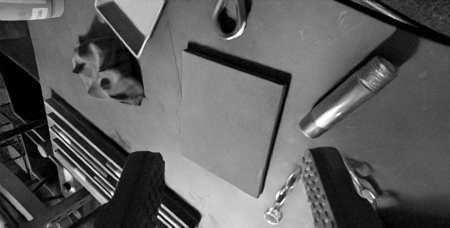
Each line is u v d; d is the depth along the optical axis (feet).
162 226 1.527
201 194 1.250
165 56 1.020
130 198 0.255
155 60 1.061
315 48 0.690
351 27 0.625
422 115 0.613
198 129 1.035
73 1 1.221
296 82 0.757
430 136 0.622
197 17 0.863
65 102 1.712
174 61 1.003
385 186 0.729
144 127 1.301
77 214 4.668
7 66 4.424
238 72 0.820
